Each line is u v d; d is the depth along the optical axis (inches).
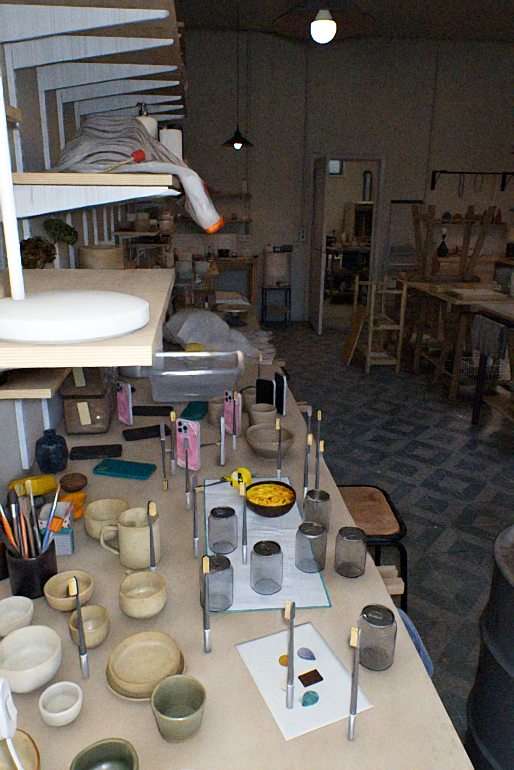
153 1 48.01
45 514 51.49
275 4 225.44
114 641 39.06
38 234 69.51
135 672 35.98
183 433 63.01
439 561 103.10
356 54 269.17
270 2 223.20
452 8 227.33
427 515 118.17
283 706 34.17
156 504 56.64
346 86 272.97
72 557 48.14
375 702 34.52
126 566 46.73
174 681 33.67
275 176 282.27
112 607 42.31
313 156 280.62
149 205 177.35
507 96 281.29
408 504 122.38
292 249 284.01
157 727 32.72
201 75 265.60
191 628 40.34
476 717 60.45
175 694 33.79
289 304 286.95
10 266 21.19
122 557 46.80
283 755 31.15
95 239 107.31
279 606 42.57
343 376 210.57
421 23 247.28
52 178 37.86
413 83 275.40
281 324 296.68
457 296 177.85
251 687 35.50
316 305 280.02
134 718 33.27
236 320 136.68
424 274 211.40
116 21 50.18
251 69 266.85
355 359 233.17
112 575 45.91
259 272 295.78
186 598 43.37
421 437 157.09
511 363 186.03
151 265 232.75
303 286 300.20
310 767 30.50
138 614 39.97
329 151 281.15
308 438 55.02
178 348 113.55
